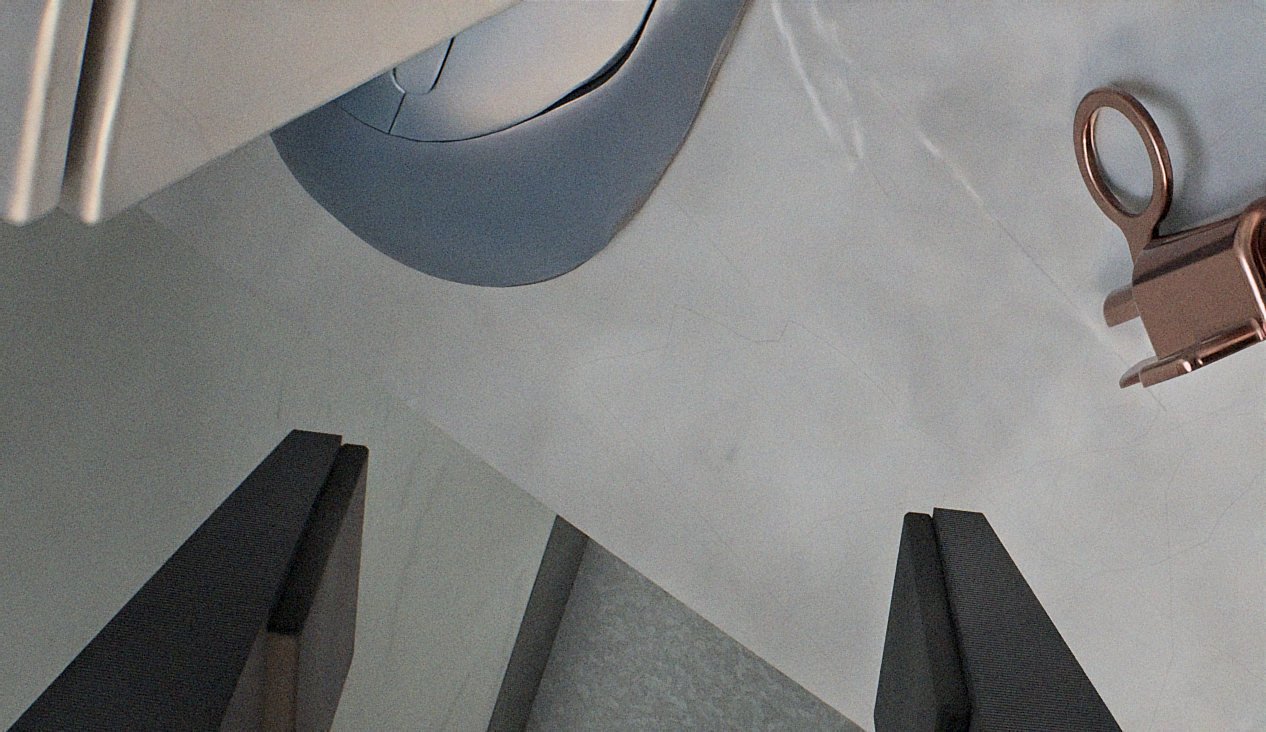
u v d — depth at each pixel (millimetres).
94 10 197
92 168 205
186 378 1111
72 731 126
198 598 145
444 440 1420
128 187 210
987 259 428
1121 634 447
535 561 1672
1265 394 414
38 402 1006
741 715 1743
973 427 443
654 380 472
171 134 212
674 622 1735
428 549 1490
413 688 1597
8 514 1031
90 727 127
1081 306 423
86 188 207
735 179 444
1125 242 414
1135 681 450
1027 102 412
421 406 503
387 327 498
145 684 133
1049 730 148
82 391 1034
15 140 198
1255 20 388
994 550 176
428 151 424
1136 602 443
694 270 457
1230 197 402
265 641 146
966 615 164
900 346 443
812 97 430
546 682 1819
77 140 204
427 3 240
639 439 479
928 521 181
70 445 1048
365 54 235
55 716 127
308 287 504
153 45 201
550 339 479
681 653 1744
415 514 1442
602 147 433
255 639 141
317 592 153
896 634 178
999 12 408
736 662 1724
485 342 487
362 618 1456
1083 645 452
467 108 419
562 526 1677
